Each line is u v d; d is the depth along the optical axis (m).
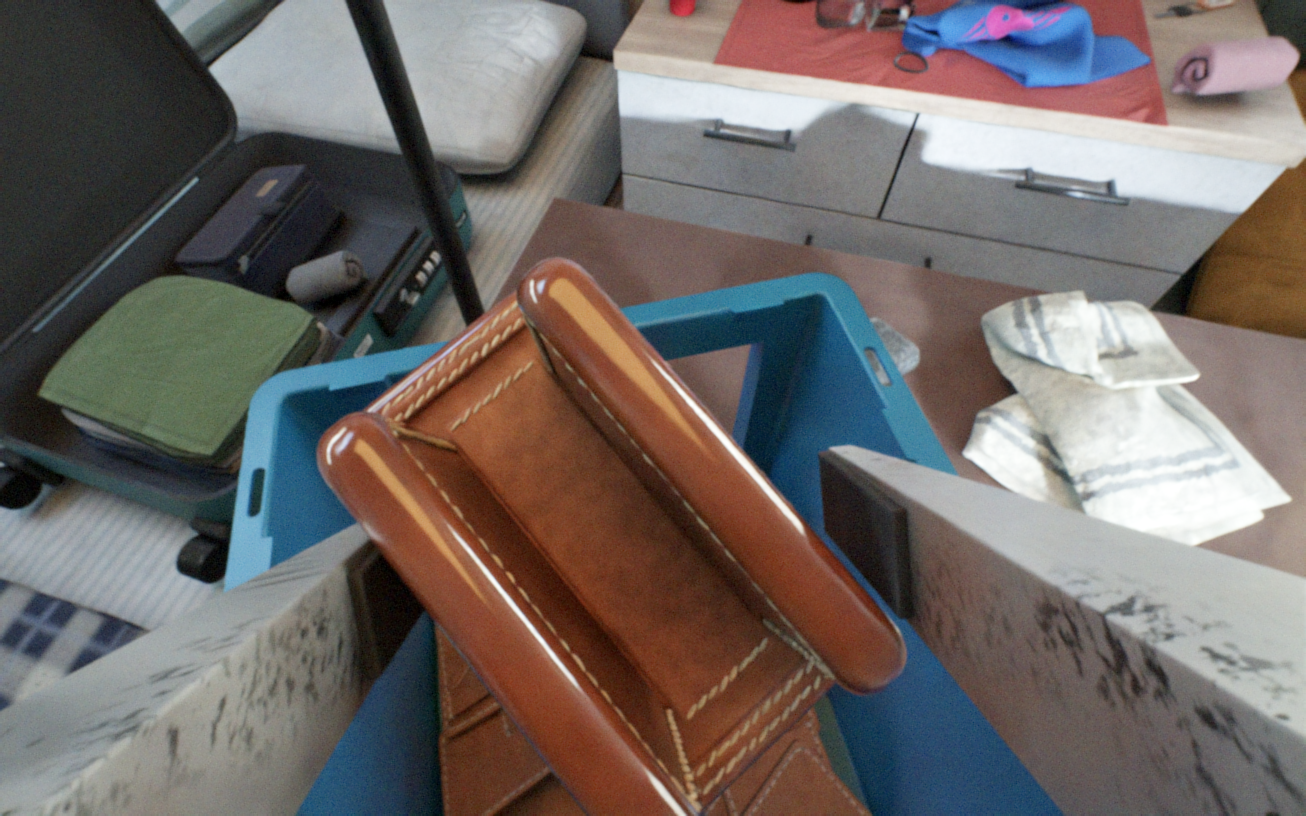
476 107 0.949
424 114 0.950
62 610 0.637
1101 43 0.749
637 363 0.088
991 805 0.258
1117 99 0.711
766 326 0.339
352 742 0.297
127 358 0.692
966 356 0.576
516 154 0.958
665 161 0.932
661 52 0.805
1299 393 0.541
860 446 0.317
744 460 0.087
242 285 0.816
